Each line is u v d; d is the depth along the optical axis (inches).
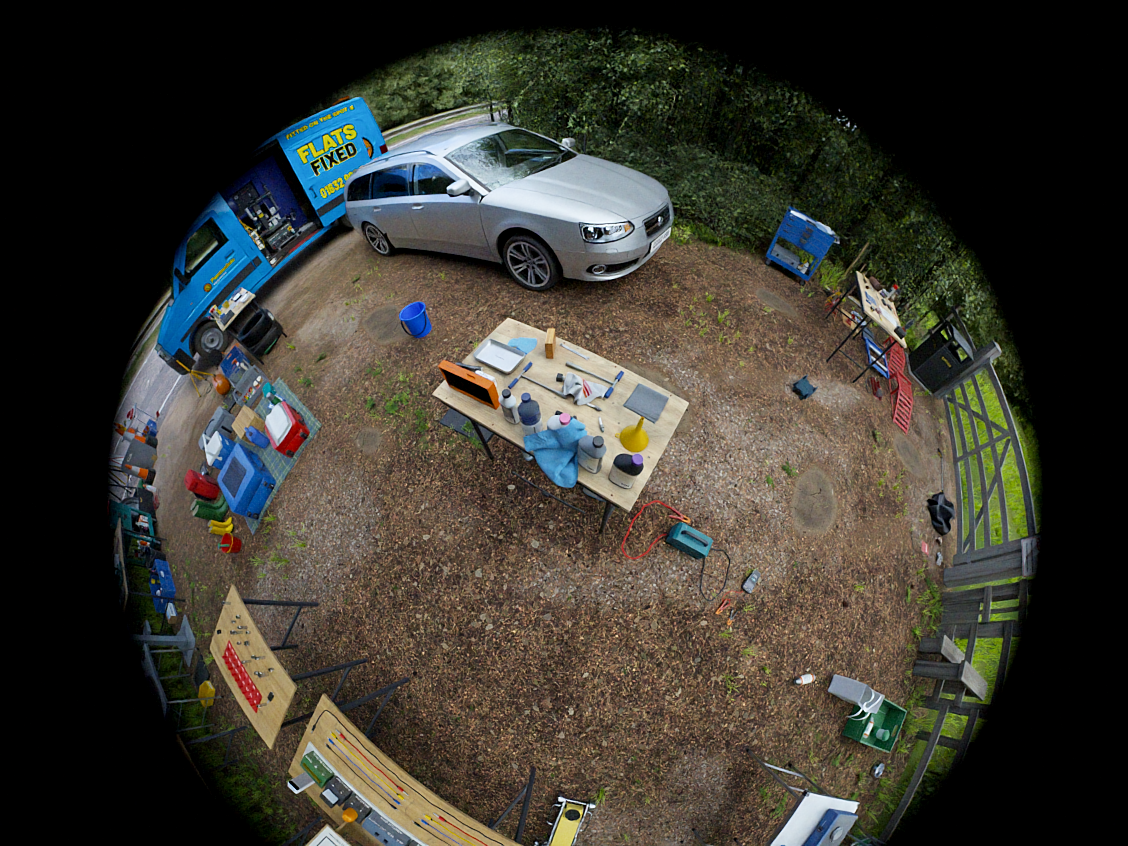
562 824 48.14
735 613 68.65
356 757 32.07
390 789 30.82
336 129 69.18
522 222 74.76
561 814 50.28
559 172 72.95
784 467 81.29
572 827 47.80
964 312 109.37
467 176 67.91
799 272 111.53
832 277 123.07
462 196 73.31
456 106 616.76
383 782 31.04
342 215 126.16
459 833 28.99
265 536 72.49
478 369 50.80
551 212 70.14
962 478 83.36
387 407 85.22
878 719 54.37
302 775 27.53
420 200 78.51
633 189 75.13
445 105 535.40
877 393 93.81
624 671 65.10
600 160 80.16
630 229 75.22
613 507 68.14
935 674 48.01
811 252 97.39
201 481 67.27
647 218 75.88
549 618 68.96
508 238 91.06
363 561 71.81
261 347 96.60
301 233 113.91
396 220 90.99
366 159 103.54
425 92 448.55
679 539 68.39
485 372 51.66
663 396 49.32
